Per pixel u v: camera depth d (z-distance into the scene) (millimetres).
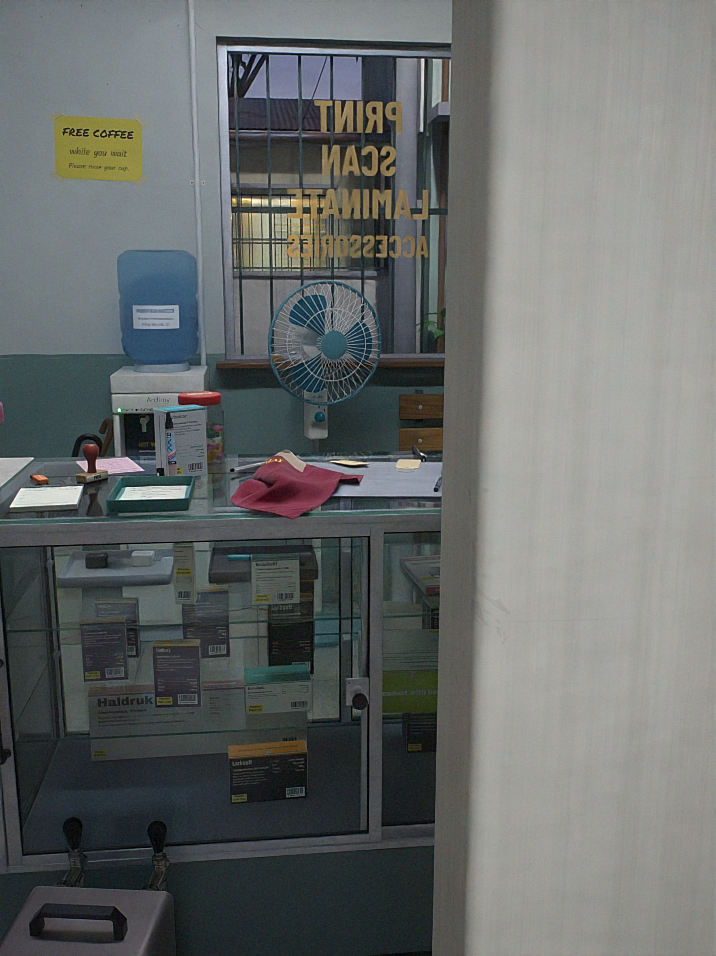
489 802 163
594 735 162
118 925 1361
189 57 3249
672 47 139
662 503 155
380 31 3300
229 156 3390
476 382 152
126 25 3205
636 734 163
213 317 3446
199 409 1747
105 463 1877
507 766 162
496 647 157
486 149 142
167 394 3129
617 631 159
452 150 166
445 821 186
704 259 147
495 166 141
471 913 168
